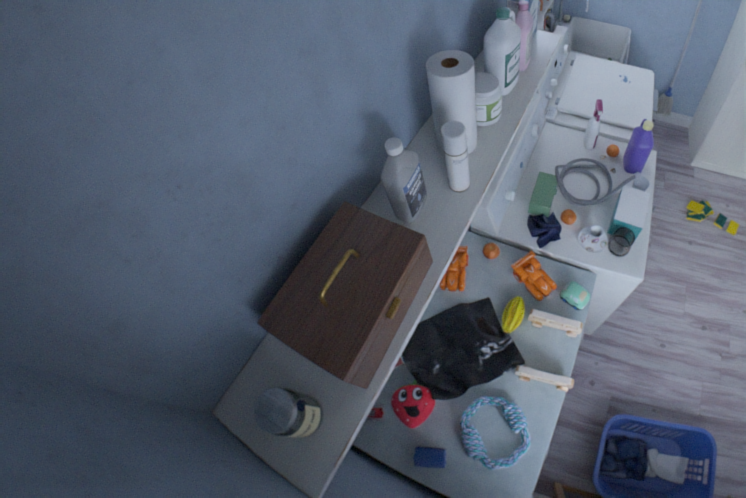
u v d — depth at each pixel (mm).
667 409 1336
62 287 220
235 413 421
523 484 646
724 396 1337
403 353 920
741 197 2386
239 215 479
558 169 1551
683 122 3007
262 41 471
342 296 532
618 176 1513
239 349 486
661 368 1513
